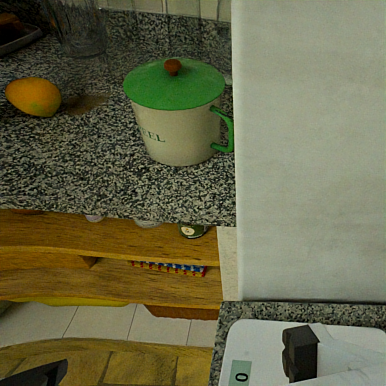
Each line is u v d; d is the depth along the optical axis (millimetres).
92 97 742
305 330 130
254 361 434
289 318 500
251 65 263
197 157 655
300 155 330
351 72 272
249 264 460
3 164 576
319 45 256
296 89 280
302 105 291
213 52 972
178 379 1151
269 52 257
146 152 665
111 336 1098
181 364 1189
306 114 297
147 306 1104
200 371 1188
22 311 1102
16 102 622
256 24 242
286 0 232
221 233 715
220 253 766
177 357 1204
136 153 658
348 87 282
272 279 492
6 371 1097
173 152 624
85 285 927
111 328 1115
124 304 1162
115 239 798
